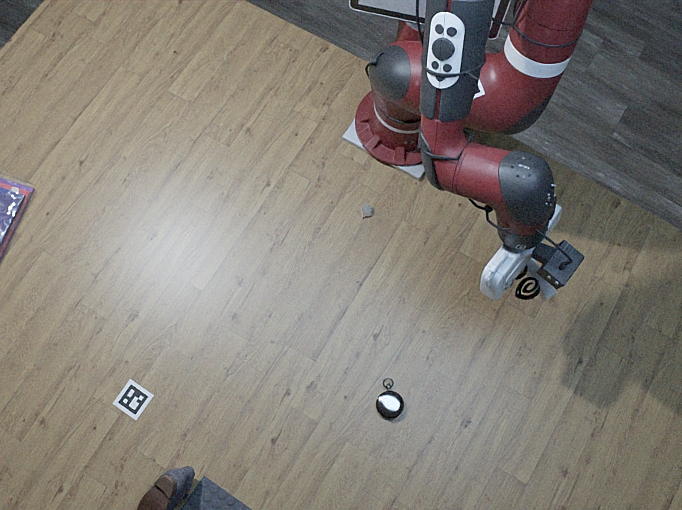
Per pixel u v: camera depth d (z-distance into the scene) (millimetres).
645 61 2468
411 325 1423
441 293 1445
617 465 1339
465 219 1496
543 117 2387
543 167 996
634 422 1365
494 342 1414
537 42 1034
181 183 1515
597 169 2328
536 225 1054
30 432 1346
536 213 1025
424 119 1026
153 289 1441
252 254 1467
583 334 1421
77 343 1403
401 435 1355
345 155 1540
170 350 1402
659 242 1485
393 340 1413
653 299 1445
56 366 1388
